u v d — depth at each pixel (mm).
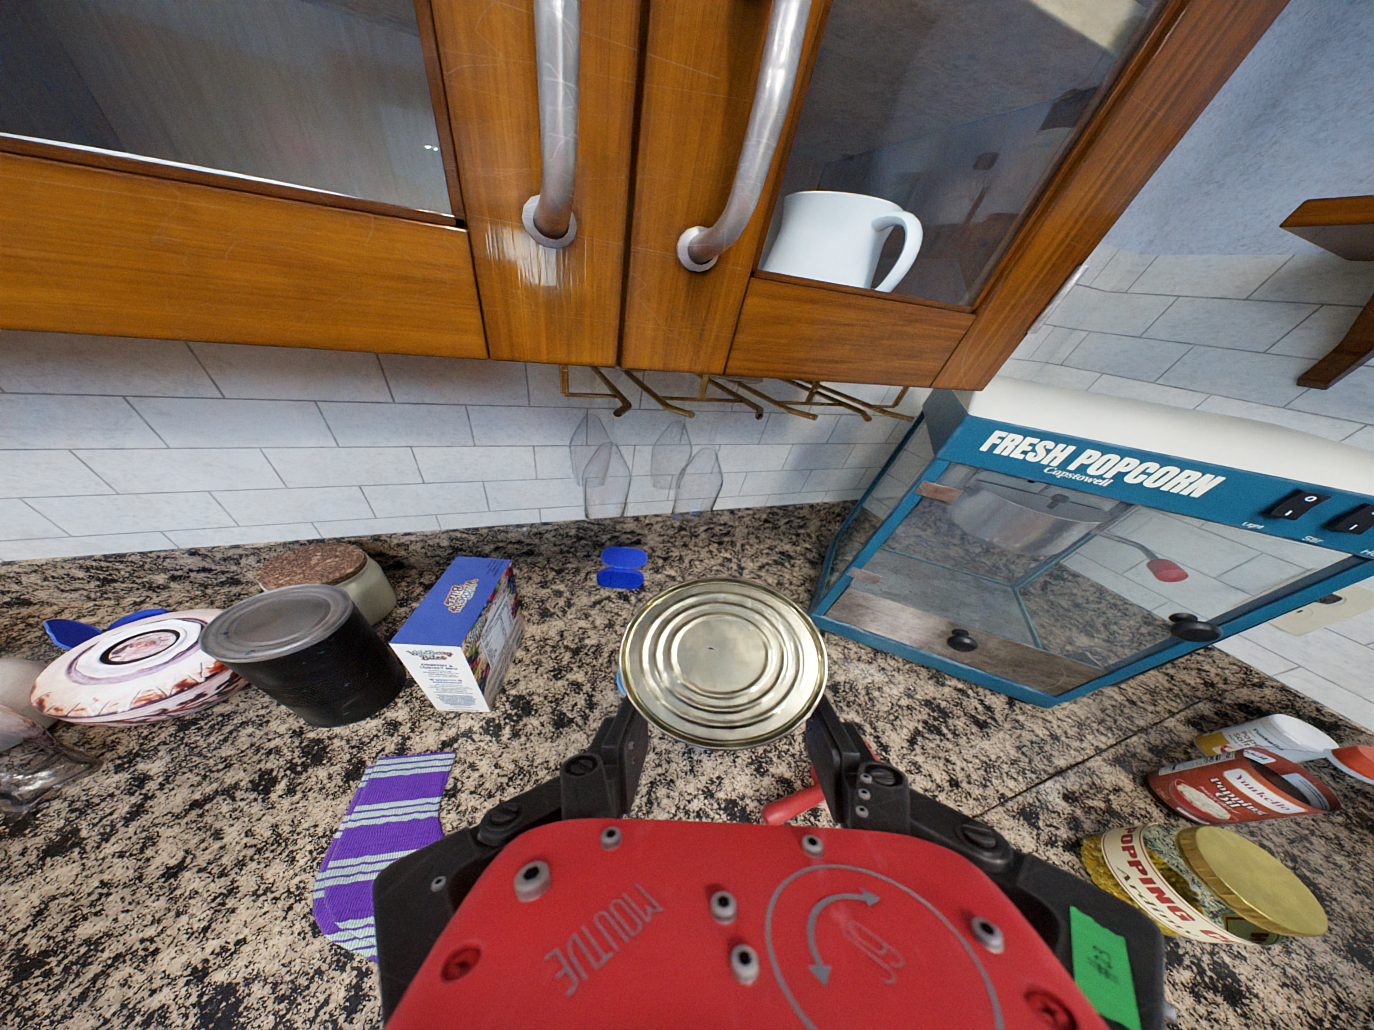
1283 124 526
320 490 523
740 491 786
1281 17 463
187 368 391
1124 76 188
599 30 128
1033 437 367
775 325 223
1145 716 593
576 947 61
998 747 518
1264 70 501
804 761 469
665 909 66
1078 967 67
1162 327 638
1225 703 617
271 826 357
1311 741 475
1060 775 496
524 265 168
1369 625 508
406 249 153
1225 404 590
